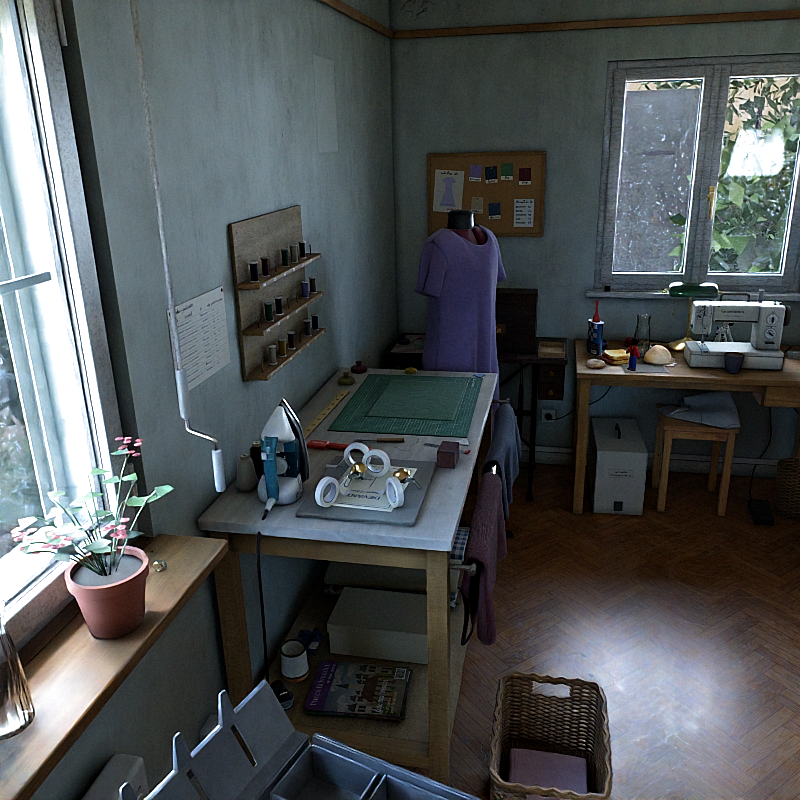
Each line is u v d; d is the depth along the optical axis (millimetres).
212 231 1889
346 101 2996
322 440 2321
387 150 3736
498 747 2076
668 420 3601
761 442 3978
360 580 2635
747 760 2232
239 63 2000
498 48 3604
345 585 2688
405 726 2098
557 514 3692
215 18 1852
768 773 2185
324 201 2775
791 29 3338
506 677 2212
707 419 3560
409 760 2009
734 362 3325
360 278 3335
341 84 2918
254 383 2201
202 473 1896
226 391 2014
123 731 1588
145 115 1429
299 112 2470
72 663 1275
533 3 3511
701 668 2616
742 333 3813
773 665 2622
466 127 3753
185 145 1734
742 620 2865
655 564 3247
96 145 1403
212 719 1985
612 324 3931
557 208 3794
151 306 1620
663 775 2187
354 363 3301
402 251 4029
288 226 2385
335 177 2897
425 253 2928
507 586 3116
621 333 3937
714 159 3585
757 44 3383
